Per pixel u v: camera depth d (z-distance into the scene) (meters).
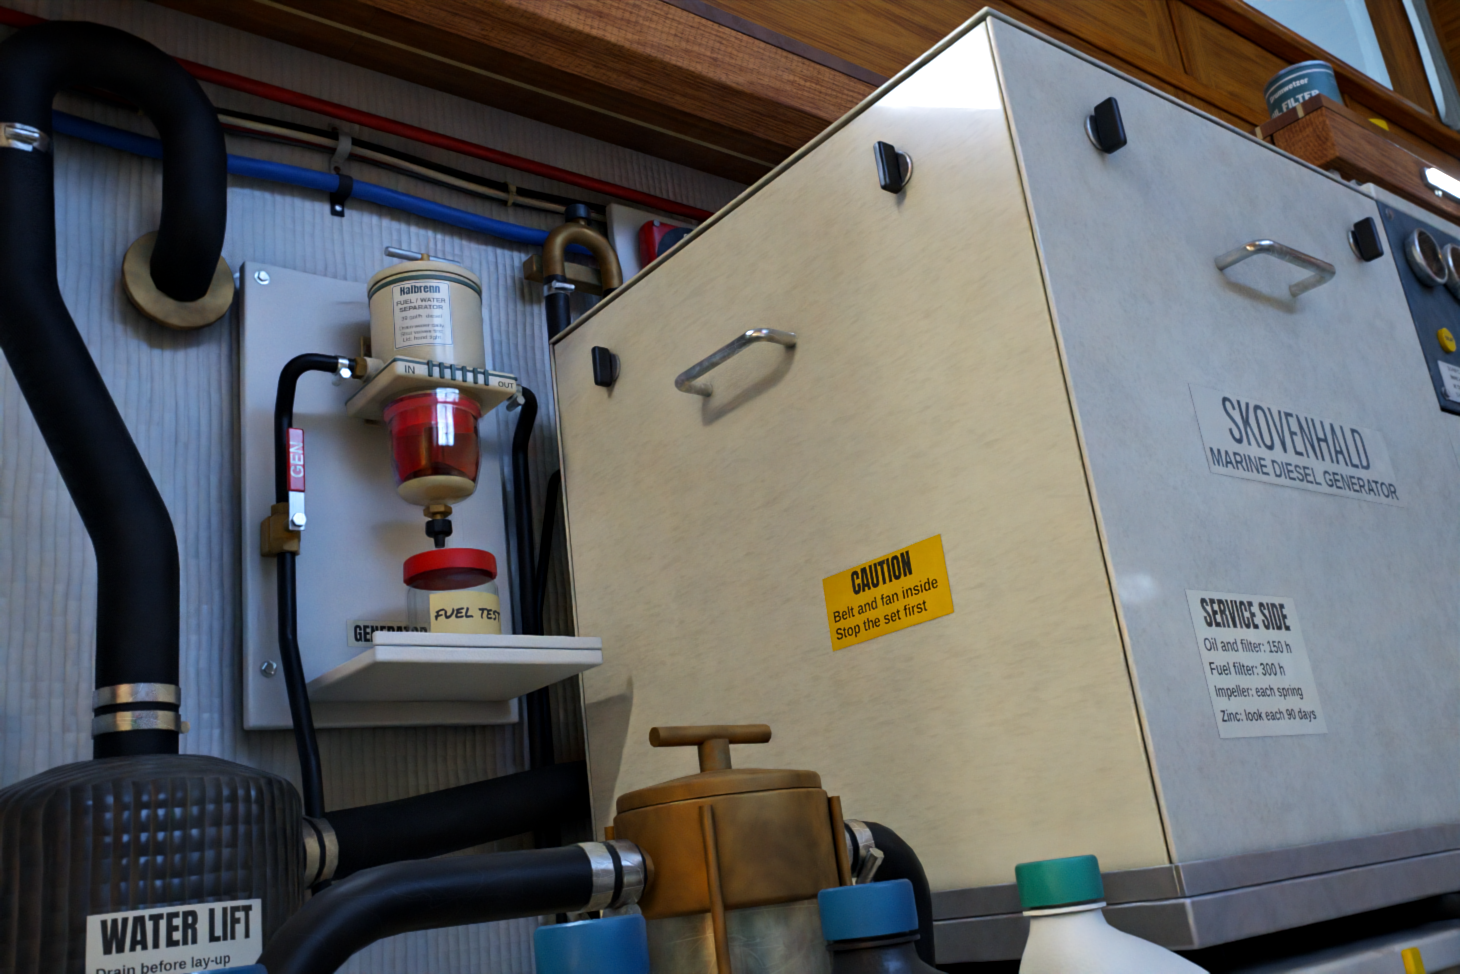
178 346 1.088
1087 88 0.866
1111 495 0.729
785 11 1.769
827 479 0.893
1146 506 0.748
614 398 1.115
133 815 0.715
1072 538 0.729
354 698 1.029
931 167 0.845
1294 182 1.033
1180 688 0.711
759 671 0.929
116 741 0.792
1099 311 0.785
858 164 0.901
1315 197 1.050
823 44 1.799
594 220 1.419
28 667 0.942
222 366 1.107
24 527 0.970
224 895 0.730
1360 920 0.955
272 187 1.192
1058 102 0.836
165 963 0.698
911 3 1.975
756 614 0.938
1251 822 0.712
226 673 1.027
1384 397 1.008
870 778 0.833
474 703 1.112
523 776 1.076
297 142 1.213
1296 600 0.821
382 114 1.295
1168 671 0.709
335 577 1.071
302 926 0.490
